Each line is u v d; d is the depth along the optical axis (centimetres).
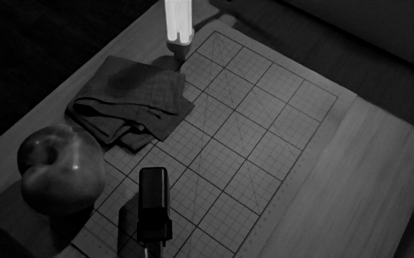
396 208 42.6
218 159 44.6
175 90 47.9
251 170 44.0
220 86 50.0
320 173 44.4
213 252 39.1
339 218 41.8
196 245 39.4
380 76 52.3
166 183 38.2
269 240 40.2
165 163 44.0
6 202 41.2
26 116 46.8
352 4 51.5
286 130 47.0
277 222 41.0
